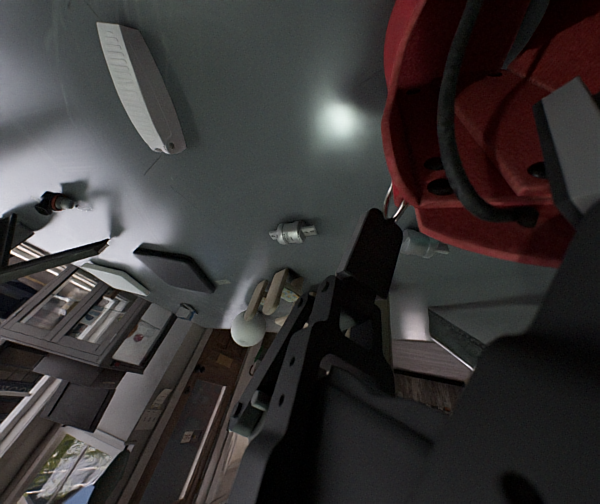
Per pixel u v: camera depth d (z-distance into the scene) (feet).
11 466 4.617
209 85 0.537
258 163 0.687
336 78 0.469
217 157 0.704
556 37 0.297
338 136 0.565
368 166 0.612
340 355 0.186
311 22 0.409
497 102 0.273
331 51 0.436
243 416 0.238
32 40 0.546
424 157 0.239
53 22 0.504
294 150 0.624
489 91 0.303
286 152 0.635
